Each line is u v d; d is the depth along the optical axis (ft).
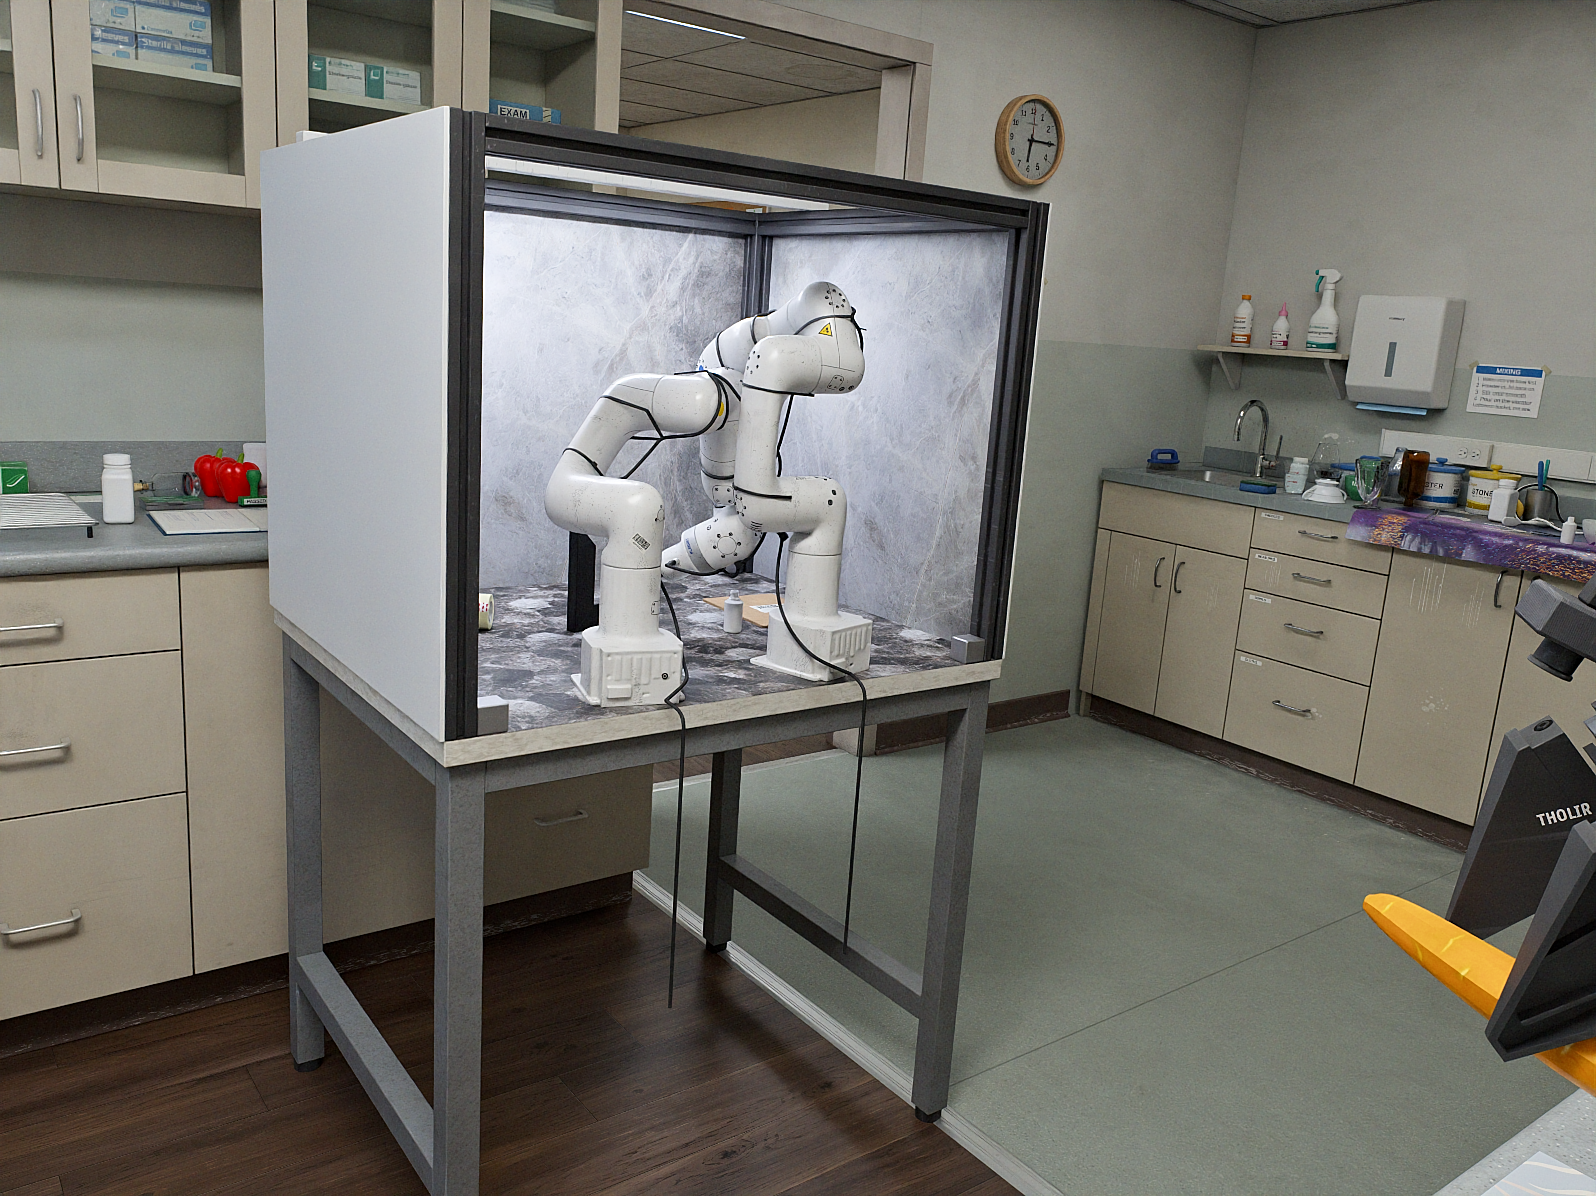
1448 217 12.867
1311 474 14.209
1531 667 10.765
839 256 7.386
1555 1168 2.259
